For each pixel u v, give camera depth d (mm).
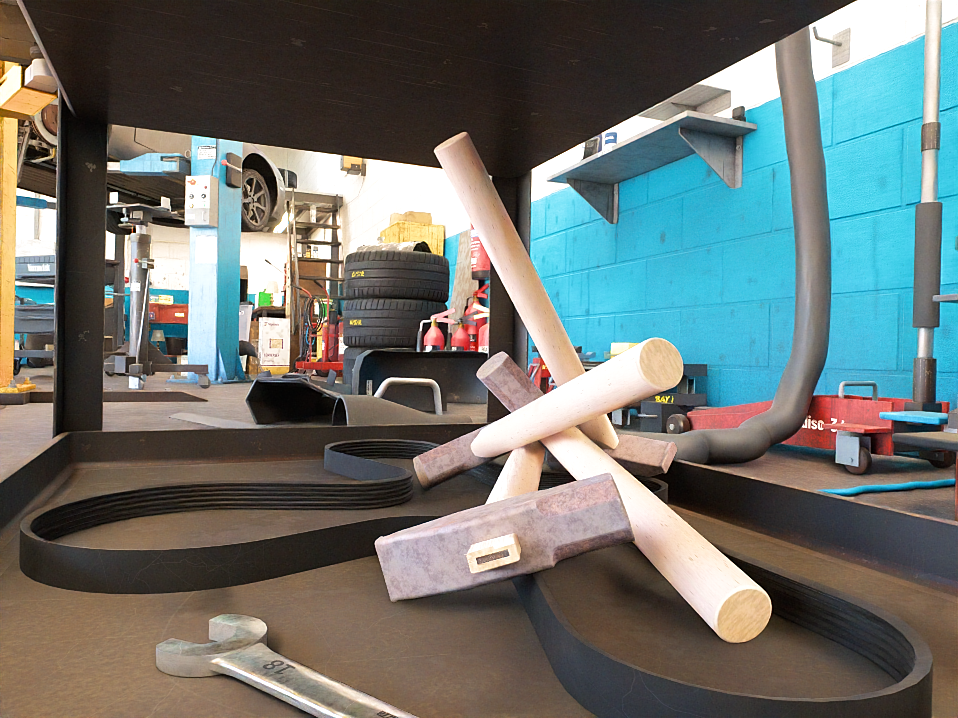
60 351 640
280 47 484
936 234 1528
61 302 640
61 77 546
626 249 3029
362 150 727
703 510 518
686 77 521
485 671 250
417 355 2973
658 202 2833
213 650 245
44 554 332
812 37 2140
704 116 2247
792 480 1443
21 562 351
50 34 471
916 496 1297
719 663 261
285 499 499
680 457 1485
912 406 1544
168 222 7973
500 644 274
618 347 2511
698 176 2608
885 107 1911
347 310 4095
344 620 295
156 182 5873
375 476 599
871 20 1956
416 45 477
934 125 1534
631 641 280
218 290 5101
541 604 276
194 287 5127
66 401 657
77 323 659
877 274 1925
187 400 3253
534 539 291
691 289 2634
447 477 574
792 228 2202
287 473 648
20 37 2364
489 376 528
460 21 441
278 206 7350
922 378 1539
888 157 1901
